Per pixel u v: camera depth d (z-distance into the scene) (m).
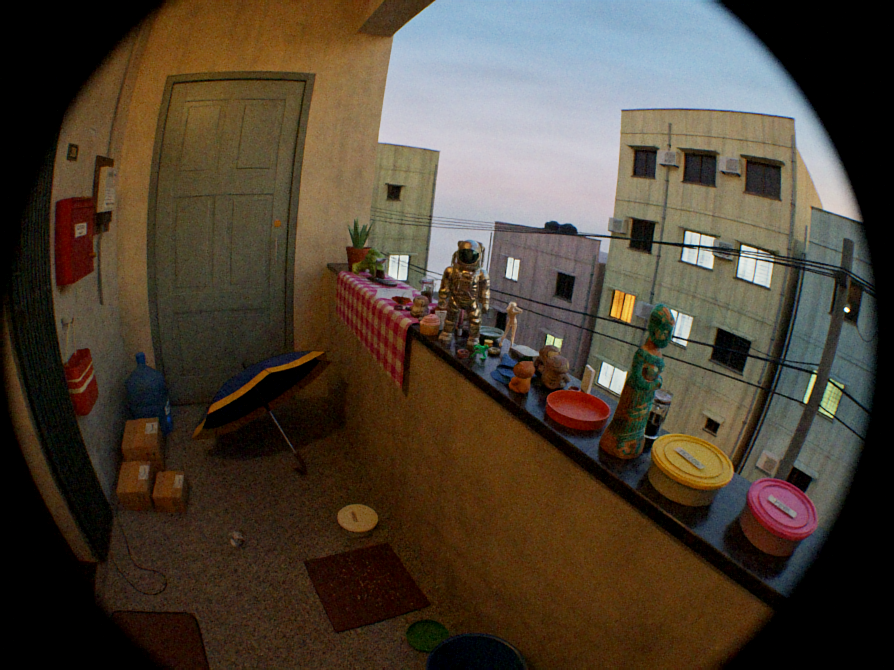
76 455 0.931
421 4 1.502
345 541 1.442
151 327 1.936
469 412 1.039
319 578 1.214
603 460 0.638
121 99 1.232
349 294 1.876
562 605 0.709
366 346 1.680
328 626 1.019
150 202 1.709
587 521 0.668
